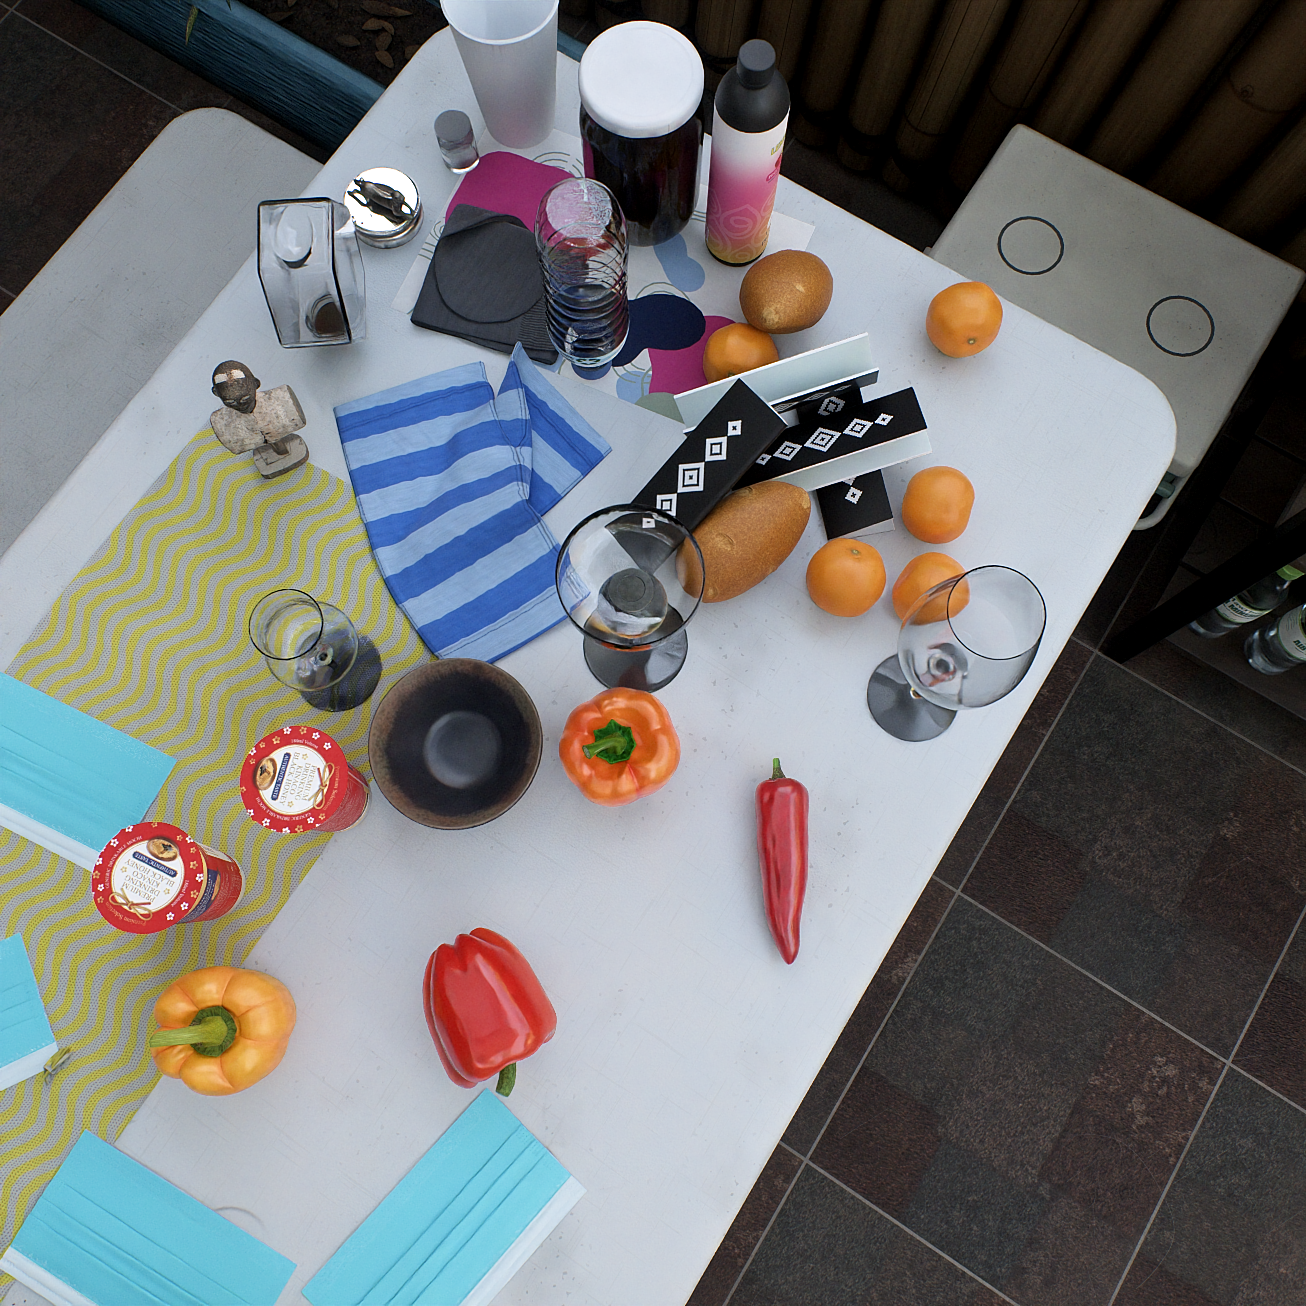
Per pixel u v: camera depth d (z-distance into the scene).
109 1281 0.782
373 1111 0.813
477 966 0.764
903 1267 1.462
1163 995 1.541
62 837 0.856
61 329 1.293
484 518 0.878
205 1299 0.780
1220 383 1.363
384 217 0.960
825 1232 1.472
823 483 0.905
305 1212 0.797
